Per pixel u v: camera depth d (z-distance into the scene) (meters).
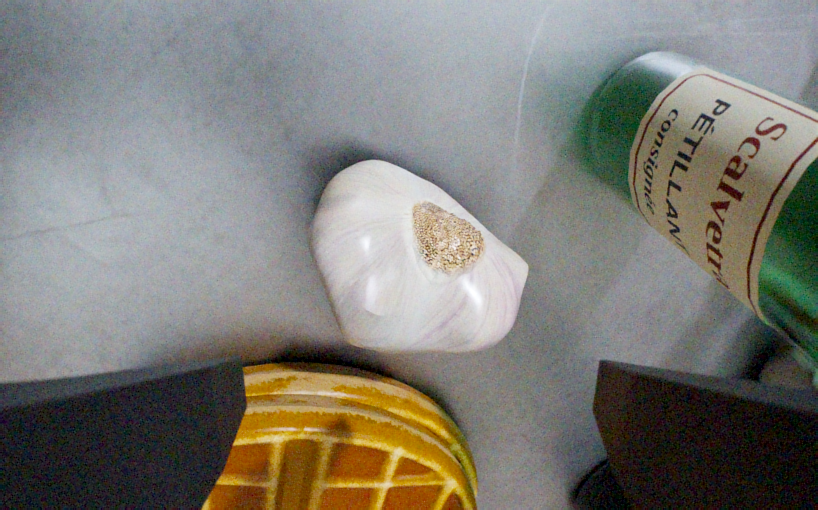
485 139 0.189
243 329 0.204
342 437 0.186
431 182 0.192
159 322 0.195
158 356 0.201
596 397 0.094
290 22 0.158
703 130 0.138
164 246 0.182
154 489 0.065
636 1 0.176
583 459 0.289
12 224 0.165
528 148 0.194
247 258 0.191
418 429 0.209
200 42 0.155
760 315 0.128
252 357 0.210
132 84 0.156
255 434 0.178
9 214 0.164
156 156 0.167
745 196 0.121
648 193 0.160
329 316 0.209
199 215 0.180
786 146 0.114
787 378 0.257
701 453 0.060
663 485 0.068
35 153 0.157
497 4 0.168
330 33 0.162
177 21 0.150
